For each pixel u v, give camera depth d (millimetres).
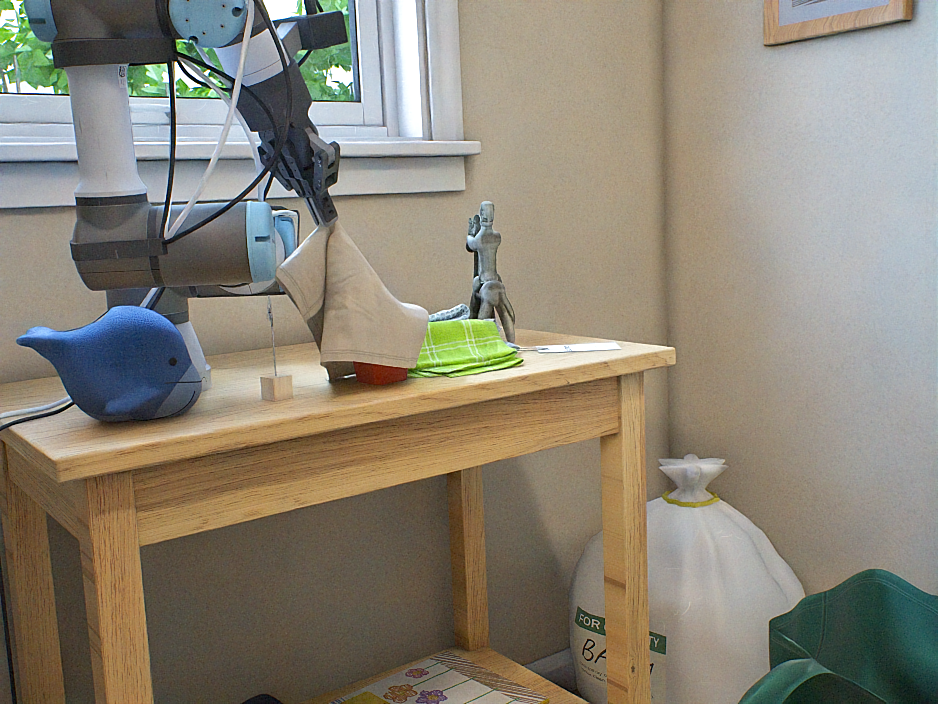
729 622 1546
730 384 1915
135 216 894
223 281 920
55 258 1327
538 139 1789
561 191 1832
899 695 1559
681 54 1913
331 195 1544
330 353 1069
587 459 1934
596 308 1911
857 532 1731
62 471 877
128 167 893
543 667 1905
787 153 1750
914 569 1653
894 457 1657
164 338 998
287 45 1005
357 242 1592
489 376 1174
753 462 1894
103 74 864
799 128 1725
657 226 1987
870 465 1694
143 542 963
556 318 1854
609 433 1319
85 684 1404
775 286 1804
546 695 1533
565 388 1265
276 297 1519
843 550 1758
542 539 1885
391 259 1632
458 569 1688
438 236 1682
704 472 1657
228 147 1411
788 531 1848
